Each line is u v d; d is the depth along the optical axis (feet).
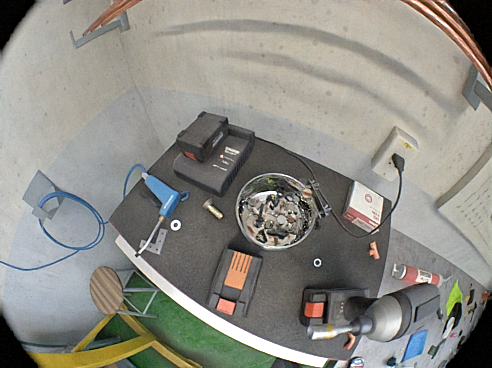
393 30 0.375
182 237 1.147
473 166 0.358
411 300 0.243
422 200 0.982
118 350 1.370
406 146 0.750
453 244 0.822
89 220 2.094
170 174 1.456
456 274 0.750
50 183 1.245
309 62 0.876
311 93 1.051
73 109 1.277
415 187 0.975
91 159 1.857
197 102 1.736
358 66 0.706
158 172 1.472
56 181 1.351
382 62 0.581
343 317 0.598
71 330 1.384
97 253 2.382
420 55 0.356
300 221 1.188
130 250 1.159
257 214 1.238
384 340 0.223
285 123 1.394
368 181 1.308
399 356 0.502
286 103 1.233
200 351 2.608
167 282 1.043
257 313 0.860
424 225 1.107
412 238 1.351
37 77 0.542
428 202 0.935
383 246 1.021
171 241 1.128
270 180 1.224
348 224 1.159
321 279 0.955
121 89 1.838
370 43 0.542
